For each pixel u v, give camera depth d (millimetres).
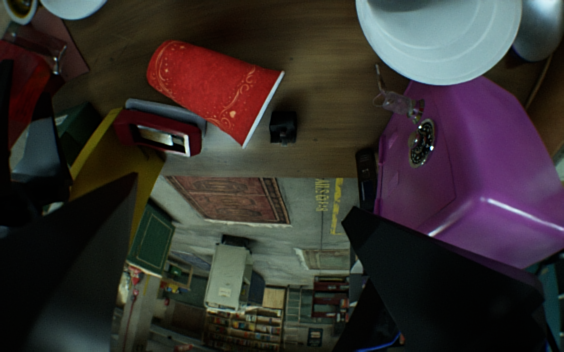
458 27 88
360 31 170
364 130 264
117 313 7062
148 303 3203
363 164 279
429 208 109
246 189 1934
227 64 171
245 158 333
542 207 67
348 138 278
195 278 8061
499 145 91
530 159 89
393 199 166
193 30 182
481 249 95
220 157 338
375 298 254
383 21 111
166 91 177
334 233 2573
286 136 256
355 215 88
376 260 76
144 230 2218
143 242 2184
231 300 2465
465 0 77
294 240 2904
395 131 208
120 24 170
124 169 273
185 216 2695
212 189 2009
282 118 248
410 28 113
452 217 87
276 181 1779
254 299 4876
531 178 79
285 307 7071
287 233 2710
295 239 2867
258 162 338
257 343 6120
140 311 2955
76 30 166
